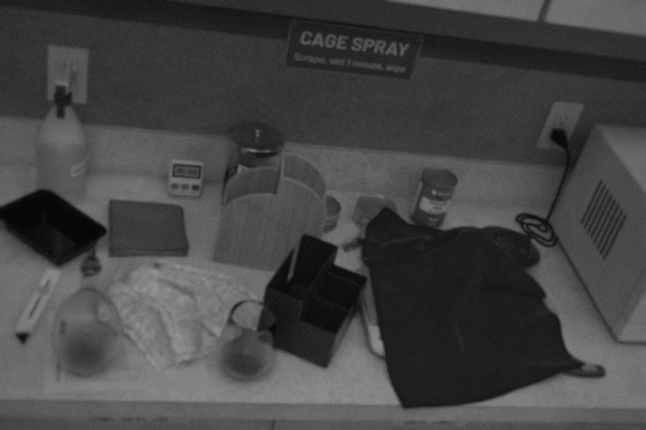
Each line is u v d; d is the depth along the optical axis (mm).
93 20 1533
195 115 1682
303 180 1549
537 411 1438
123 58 1586
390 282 1562
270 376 1363
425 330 1483
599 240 1669
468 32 1665
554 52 1722
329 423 1403
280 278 1428
